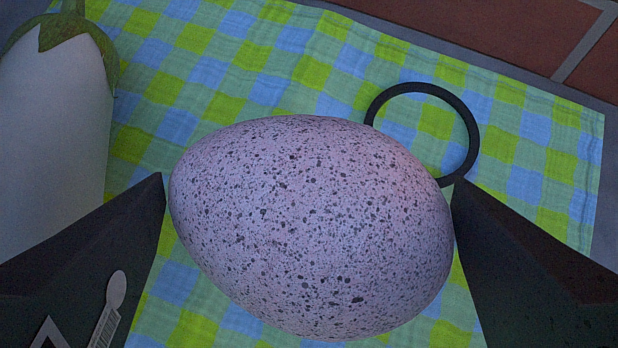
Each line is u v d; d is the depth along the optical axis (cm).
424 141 21.4
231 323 17.9
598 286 7.7
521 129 21.8
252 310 11.6
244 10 24.0
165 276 18.6
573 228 20.0
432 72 22.9
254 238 10.4
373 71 22.7
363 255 10.1
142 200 11.0
